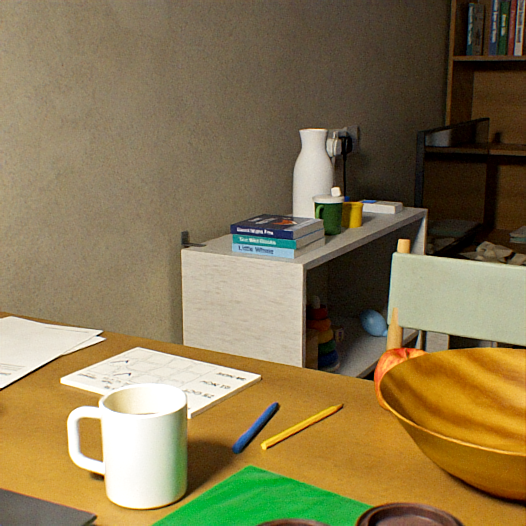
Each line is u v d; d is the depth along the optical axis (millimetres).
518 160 3575
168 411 789
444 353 974
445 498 824
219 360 1202
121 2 1677
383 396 854
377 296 2510
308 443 942
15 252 1509
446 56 3381
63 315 1635
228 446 936
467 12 3420
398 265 1496
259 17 2129
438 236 2891
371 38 2734
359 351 2269
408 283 1490
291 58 2295
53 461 904
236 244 1872
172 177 1889
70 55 1571
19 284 1526
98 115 1656
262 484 849
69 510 759
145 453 787
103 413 796
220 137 2038
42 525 735
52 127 1552
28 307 1552
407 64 3030
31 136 1510
